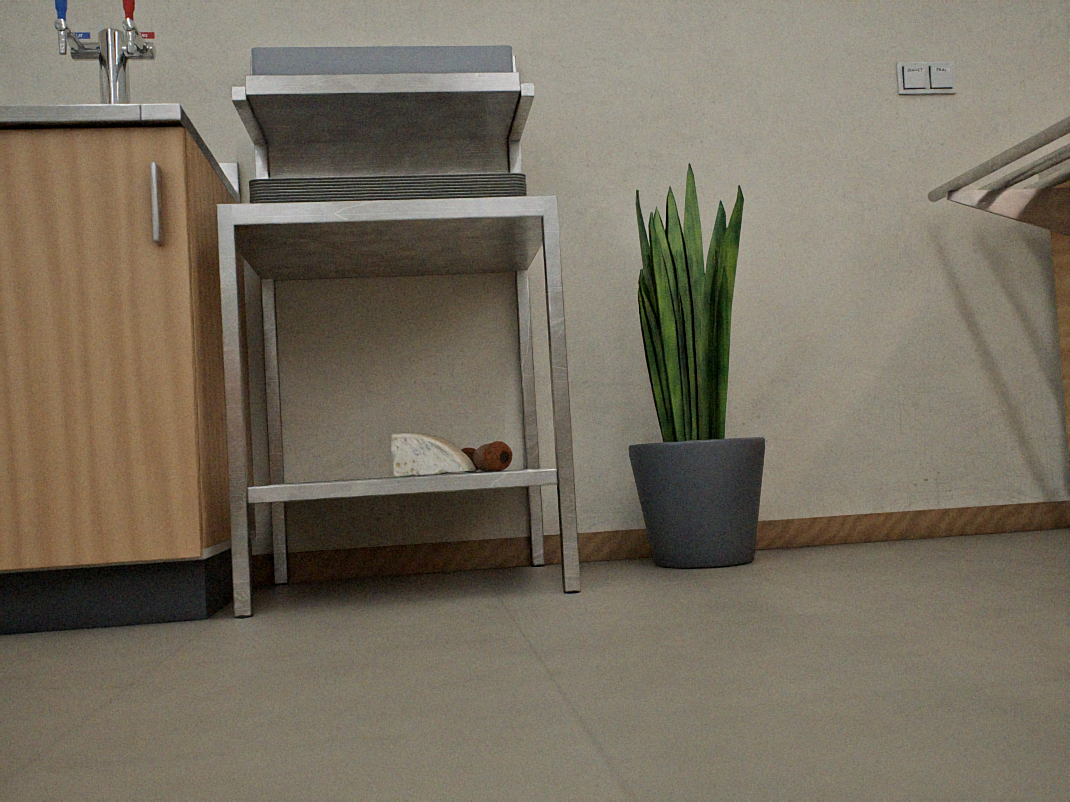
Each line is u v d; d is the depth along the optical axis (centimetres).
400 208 192.0
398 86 215.8
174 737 100.9
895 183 264.7
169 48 244.9
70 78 241.8
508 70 220.7
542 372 251.1
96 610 183.6
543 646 138.5
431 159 248.5
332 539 243.0
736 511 220.1
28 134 180.1
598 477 251.3
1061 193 251.0
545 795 76.6
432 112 229.0
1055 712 91.4
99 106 179.7
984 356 265.0
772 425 257.3
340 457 244.3
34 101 240.5
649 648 132.6
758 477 224.5
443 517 246.4
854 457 259.3
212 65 245.8
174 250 181.9
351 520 243.8
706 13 261.2
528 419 246.0
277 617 183.0
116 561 177.8
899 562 211.0
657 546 226.2
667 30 259.7
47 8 242.0
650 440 253.4
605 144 256.2
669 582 199.9
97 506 178.0
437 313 248.9
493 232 206.0
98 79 242.5
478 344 249.7
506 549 246.9
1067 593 158.1
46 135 180.4
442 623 164.3
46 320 178.7
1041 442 265.5
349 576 242.2
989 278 266.3
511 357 250.4
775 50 262.8
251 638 160.6
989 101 269.0
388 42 251.2
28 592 182.4
